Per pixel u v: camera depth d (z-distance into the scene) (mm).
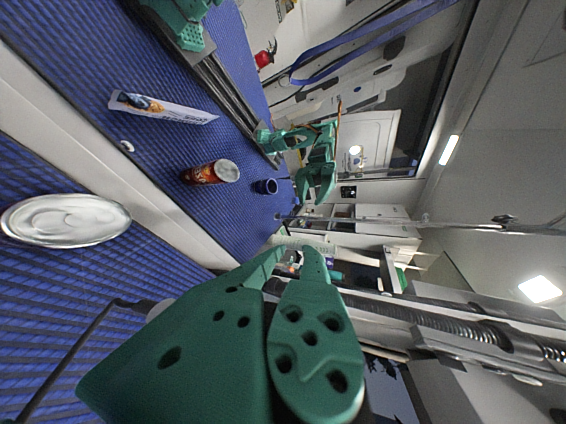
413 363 451
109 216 112
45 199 87
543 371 211
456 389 285
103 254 177
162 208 245
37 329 132
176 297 250
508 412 241
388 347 998
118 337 178
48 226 86
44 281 139
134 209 268
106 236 108
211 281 65
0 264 121
